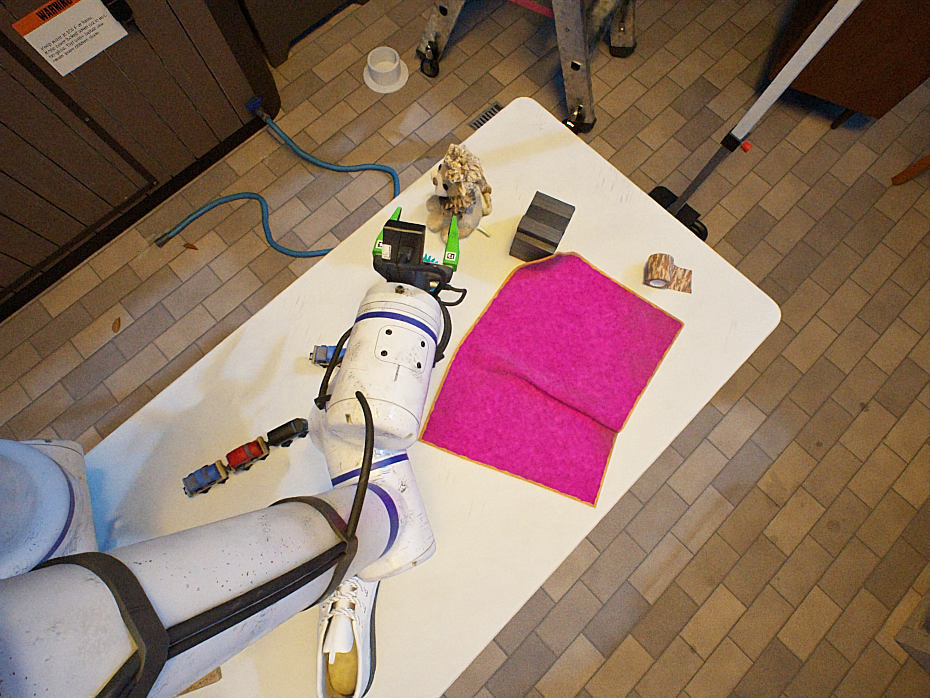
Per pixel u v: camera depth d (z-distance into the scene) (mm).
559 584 1442
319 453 819
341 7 2004
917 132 1849
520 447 818
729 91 1897
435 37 1775
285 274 1697
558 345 864
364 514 469
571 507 797
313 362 826
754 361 1618
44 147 1345
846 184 1791
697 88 1901
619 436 827
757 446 1546
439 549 781
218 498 801
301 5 1805
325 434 592
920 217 1756
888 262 1710
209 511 795
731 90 1898
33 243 1522
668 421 834
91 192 1538
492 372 848
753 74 1918
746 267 1705
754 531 1480
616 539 1474
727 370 857
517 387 844
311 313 884
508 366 835
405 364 504
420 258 513
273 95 1793
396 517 532
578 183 953
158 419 834
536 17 1991
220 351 865
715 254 914
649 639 1405
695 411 838
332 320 880
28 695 179
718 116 1867
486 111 1873
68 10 1164
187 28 1388
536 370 848
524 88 1900
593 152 971
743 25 1981
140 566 249
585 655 1394
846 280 1693
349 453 574
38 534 489
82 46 1237
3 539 434
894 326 1649
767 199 1774
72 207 1528
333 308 886
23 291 1624
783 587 1440
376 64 1913
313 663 739
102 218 1628
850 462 1533
